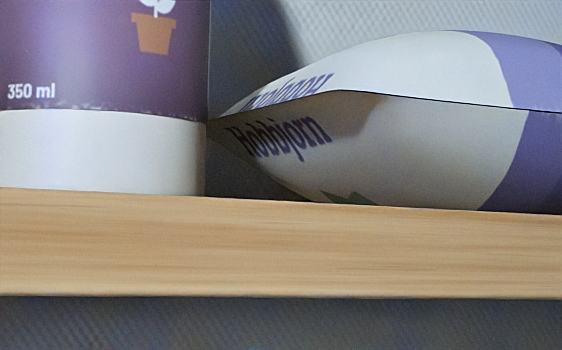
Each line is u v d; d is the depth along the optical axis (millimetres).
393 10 540
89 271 240
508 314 562
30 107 320
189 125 337
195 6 340
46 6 321
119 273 243
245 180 499
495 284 289
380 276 273
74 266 239
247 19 504
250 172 501
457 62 352
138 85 323
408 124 340
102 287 241
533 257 295
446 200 371
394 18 540
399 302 533
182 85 334
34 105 320
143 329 474
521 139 358
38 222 236
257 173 502
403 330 533
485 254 288
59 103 319
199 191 343
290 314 506
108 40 321
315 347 511
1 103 325
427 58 350
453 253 283
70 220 239
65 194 239
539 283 295
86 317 463
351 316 521
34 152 319
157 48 327
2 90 326
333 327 516
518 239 293
